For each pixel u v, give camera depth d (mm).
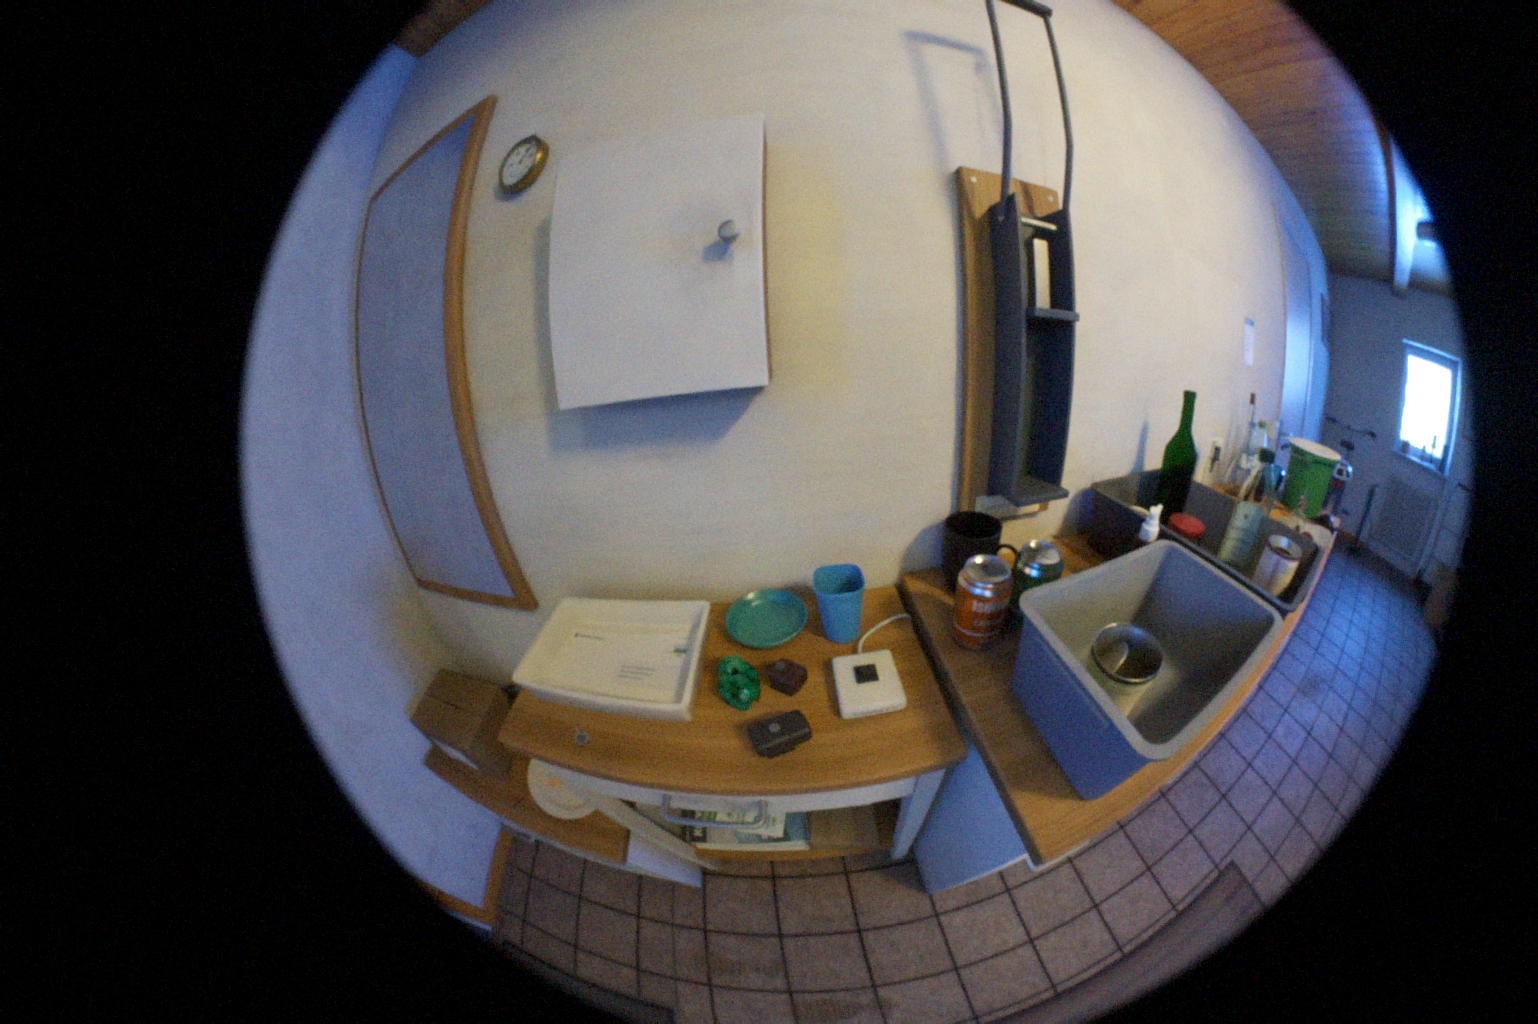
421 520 337
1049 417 479
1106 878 275
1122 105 371
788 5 252
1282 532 292
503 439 379
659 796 243
